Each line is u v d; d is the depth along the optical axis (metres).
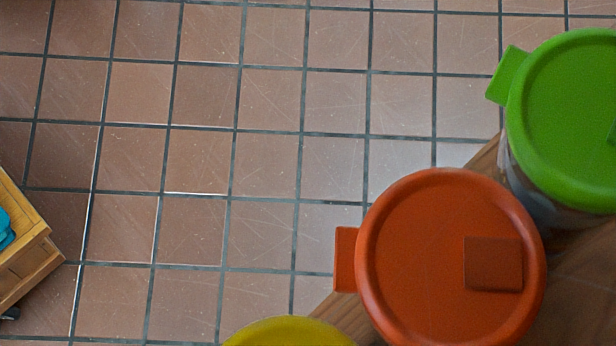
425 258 0.395
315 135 2.704
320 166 2.669
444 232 0.399
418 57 2.780
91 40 2.819
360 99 2.738
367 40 2.803
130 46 2.810
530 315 0.384
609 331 0.536
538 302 0.387
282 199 2.639
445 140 2.690
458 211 0.402
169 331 2.517
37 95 2.762
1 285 2.342
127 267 2.580
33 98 2.757
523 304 0.386
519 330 0.382
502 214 0.401
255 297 2.543
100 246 2.601
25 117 2.738
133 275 2.571
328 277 2.558
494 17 2.820
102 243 2.604
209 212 2.628
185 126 2.721
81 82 2.772
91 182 2.666
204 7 2.851
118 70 2.784
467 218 0.401
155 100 2.749
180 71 2.779
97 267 2.581
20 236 2.177
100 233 2.614
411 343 0.381
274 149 2.689
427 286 0.391
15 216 2.194
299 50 2.796
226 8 2.848
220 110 2.734
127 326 2.524
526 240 0.395
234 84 2.762
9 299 2.404
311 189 2.645
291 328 0.384
